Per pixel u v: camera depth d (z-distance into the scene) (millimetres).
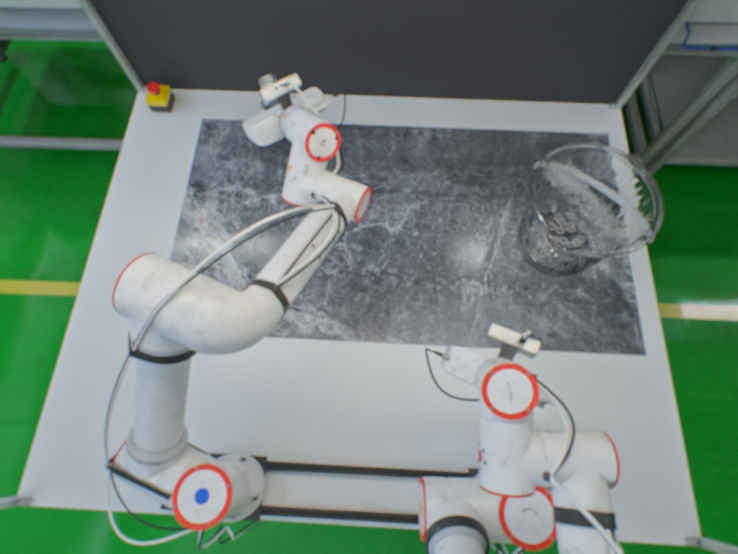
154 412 794
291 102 970
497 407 622
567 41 1258
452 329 1202
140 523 1739
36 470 1088
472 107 1474
